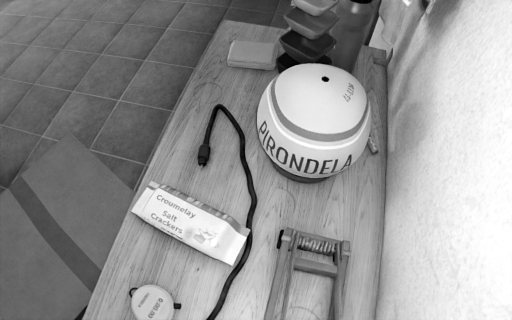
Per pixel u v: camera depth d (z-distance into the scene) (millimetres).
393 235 449
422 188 387
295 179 530
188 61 1920
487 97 271
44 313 691
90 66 1917
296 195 529
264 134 462
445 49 388
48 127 1653
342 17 561
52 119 1683
